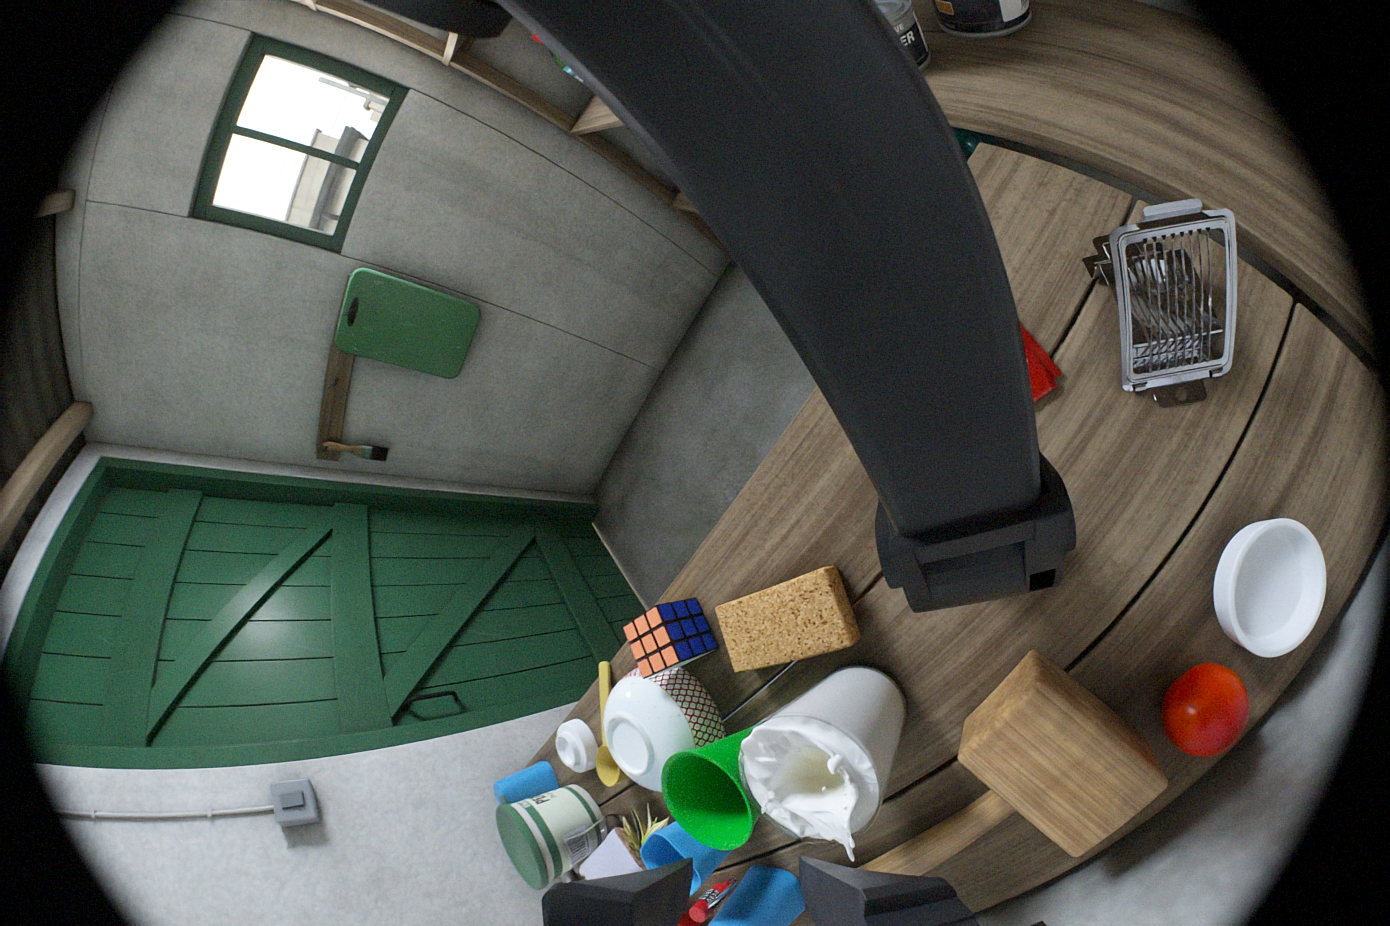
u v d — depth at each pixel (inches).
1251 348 3.27
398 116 21.49
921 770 8.63
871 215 2.17
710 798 10.28
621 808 16.91
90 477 12.59
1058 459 7.35
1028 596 7.61
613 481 71.12
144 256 11.71
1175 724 3.68
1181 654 4.50
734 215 2.46
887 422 3.44
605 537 71.39
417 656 32.77
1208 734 2.83
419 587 40.15
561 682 41.80
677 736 12.40
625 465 69.19
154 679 12.26
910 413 3.28
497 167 30.88
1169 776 3.83
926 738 8.76
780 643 11.13
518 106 27.16
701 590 14.75
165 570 17.76
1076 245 6.58
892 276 2.45
